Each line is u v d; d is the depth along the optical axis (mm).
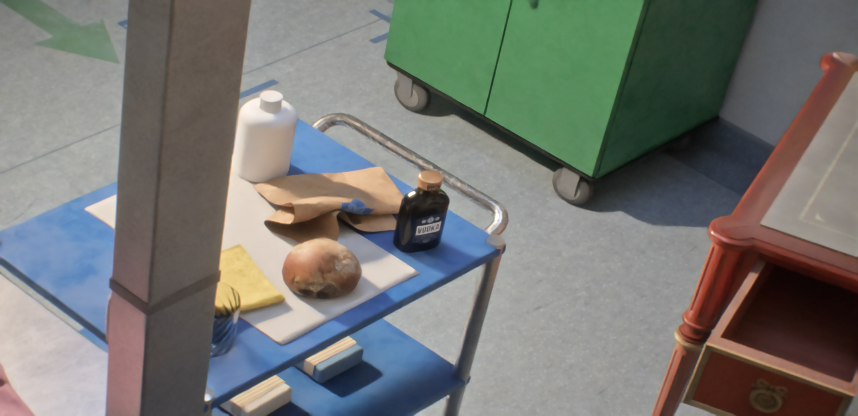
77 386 2195
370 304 2459
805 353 2875
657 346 3680
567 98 3818
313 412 2691
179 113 1743
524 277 3805
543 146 3934
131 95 1749
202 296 1974
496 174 4083
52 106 4083
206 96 1757
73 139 3995
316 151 2721
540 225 3953
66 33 4325
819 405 2668
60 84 4156
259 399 2650
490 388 3522
